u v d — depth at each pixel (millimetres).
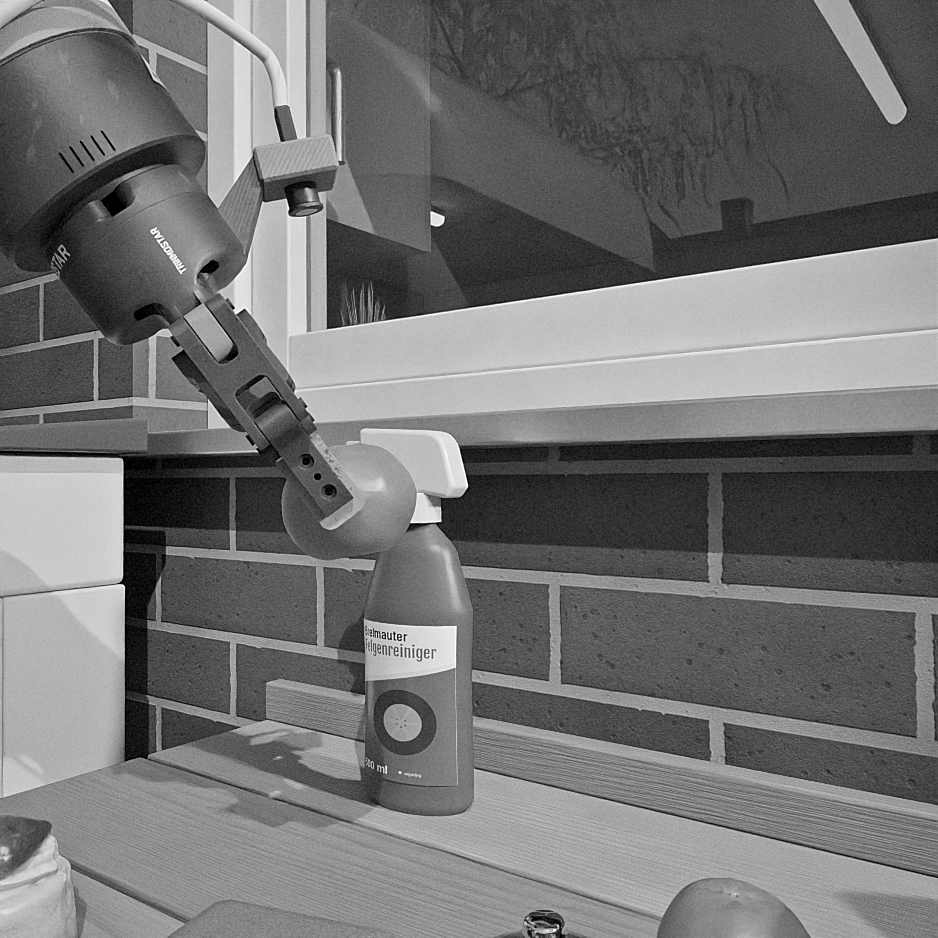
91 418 1034
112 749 817
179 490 932
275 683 807
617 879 484
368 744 600
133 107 353
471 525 703
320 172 393
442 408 849
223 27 377
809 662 547
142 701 967
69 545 786
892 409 475
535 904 457
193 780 648
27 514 756
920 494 511
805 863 503
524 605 672
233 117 1041
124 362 995
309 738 752
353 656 778
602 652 632
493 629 689
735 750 574
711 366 690
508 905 456
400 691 581
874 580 525
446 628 574
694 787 566
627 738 620
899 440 518
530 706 668
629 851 521
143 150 353
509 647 680
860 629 530
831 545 540
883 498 523
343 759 695
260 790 629
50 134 337
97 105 344
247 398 369
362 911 450
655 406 557
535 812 582
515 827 557
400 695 581
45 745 766
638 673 616
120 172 358
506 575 683
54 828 560
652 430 558
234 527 877
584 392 756
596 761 608
